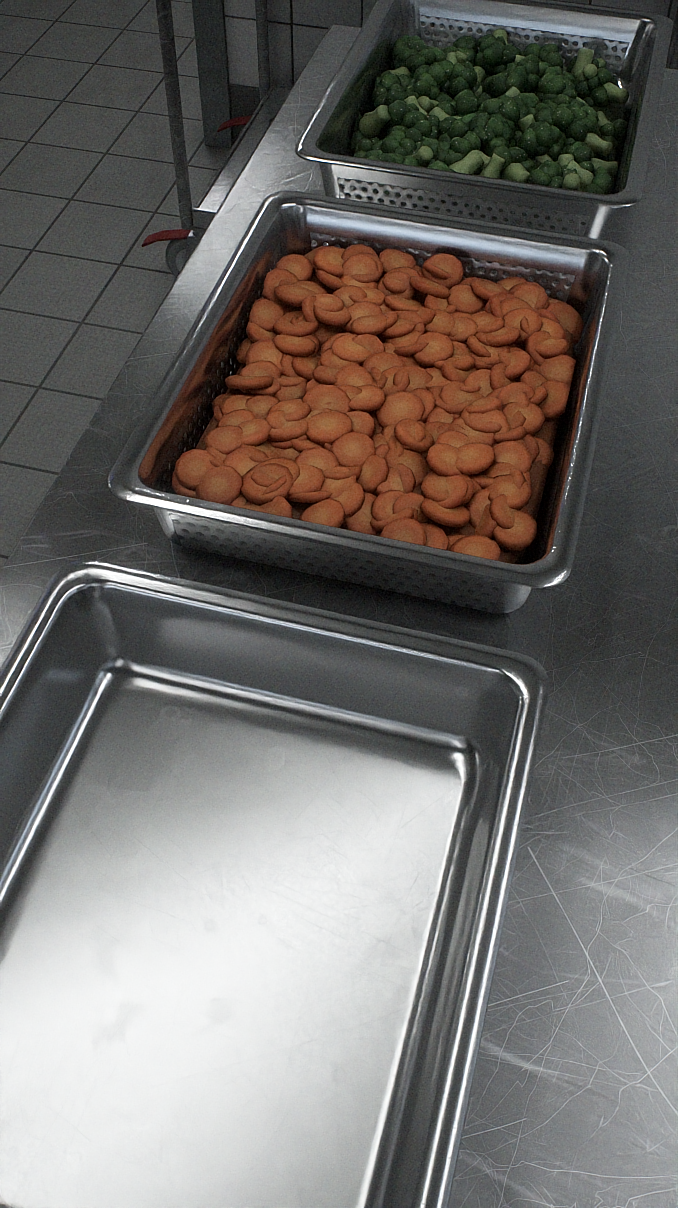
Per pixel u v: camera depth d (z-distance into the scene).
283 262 0.809
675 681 0.635
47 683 0.582
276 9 2.355
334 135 0.913
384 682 0.590
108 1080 0.499
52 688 0.588
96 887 0.556
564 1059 0.507
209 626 0.598
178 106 1.973
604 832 0.577
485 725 0.587
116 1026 0.514
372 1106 0.493
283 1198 0.470
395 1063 0.504
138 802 0.585
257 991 0.524
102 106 2.758
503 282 0.807
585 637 0.654
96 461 0.744
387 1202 0.462
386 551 0.609
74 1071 0.501
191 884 0.557
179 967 0.531
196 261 0.881
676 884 0.560
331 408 0.710
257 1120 0.489
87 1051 0.507
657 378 0.795
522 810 0.513
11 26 3.029
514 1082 0.501
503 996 0.525
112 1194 0.470
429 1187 0.416
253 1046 0.509
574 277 0.800
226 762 0.600
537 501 0.678
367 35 0.978
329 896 0.553
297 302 0.775
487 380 0.728
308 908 0.549
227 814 0.581
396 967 0.531
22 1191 0.471
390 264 0.810
